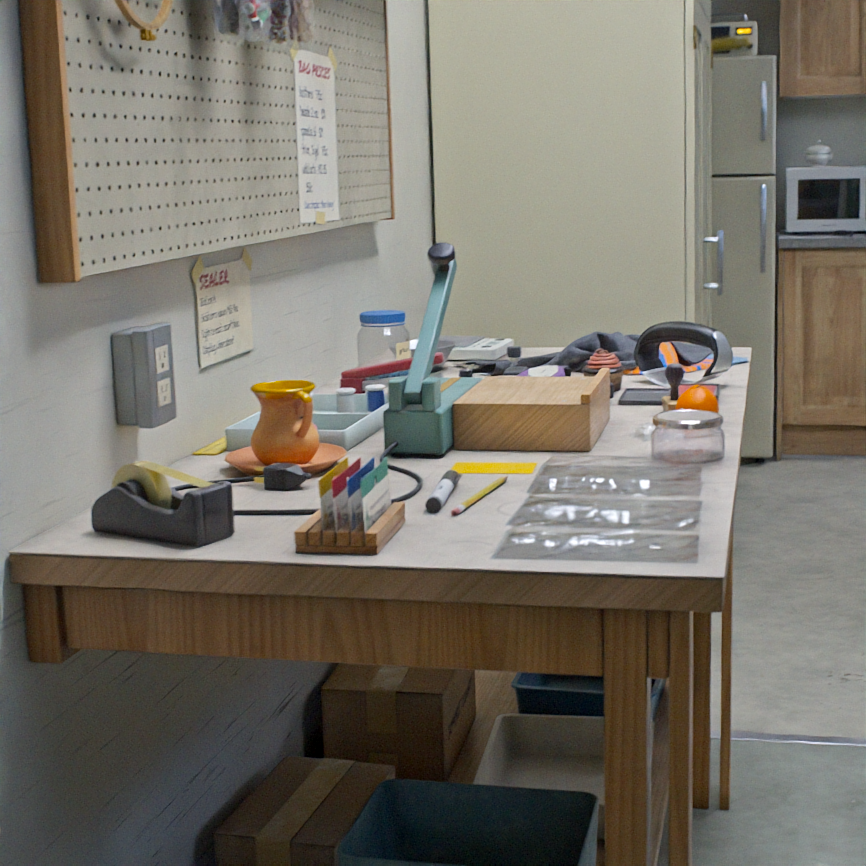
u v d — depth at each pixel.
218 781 1.989
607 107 3.031
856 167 5.772
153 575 1.395
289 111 2.127
